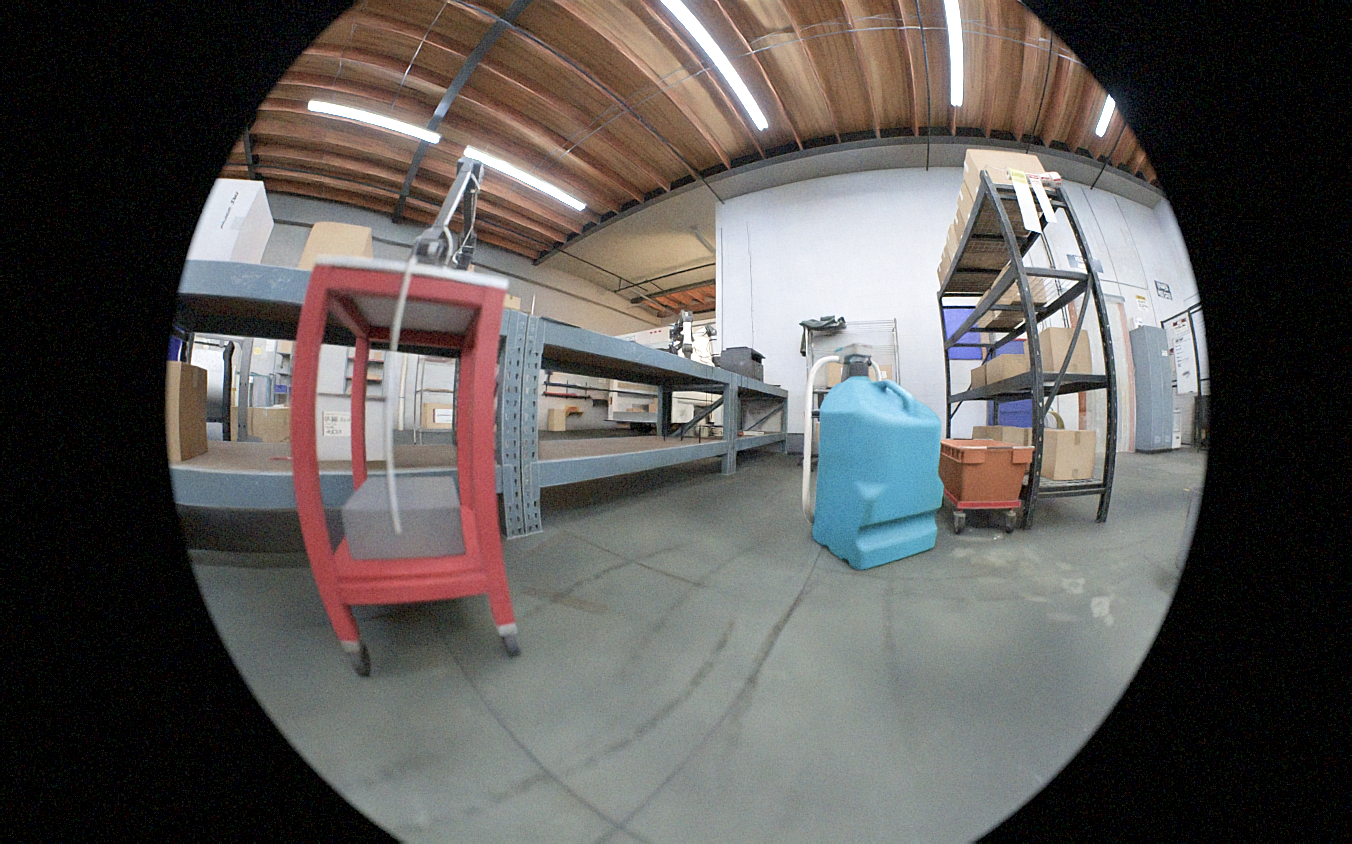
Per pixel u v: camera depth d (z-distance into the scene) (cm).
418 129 189.6
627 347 160.1
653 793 18.2
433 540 41.9
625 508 159.1
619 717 33.1
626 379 264.4
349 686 14.0
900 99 205.9
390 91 120.4
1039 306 106.9
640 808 15.3
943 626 45.0
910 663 37.6
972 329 178.0
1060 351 76.5
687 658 50.6
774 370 451.6
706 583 84.2
